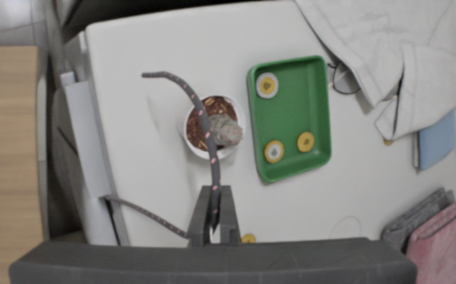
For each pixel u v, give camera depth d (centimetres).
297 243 11.4
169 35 34.6
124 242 42.9
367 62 42.5
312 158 43.6
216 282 8.3
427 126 48.4
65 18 72.3
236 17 37.0
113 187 39.3
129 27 32.9
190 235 10.9
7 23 108.9
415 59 46.7
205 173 39.2
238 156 40.4
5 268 29.1
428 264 46.4
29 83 27.4
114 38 32.6
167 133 36.6
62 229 131.7
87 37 31.9
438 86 48.1
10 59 26.3
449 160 58.1
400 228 50.4
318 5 40.4
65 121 56.8
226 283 8.3
